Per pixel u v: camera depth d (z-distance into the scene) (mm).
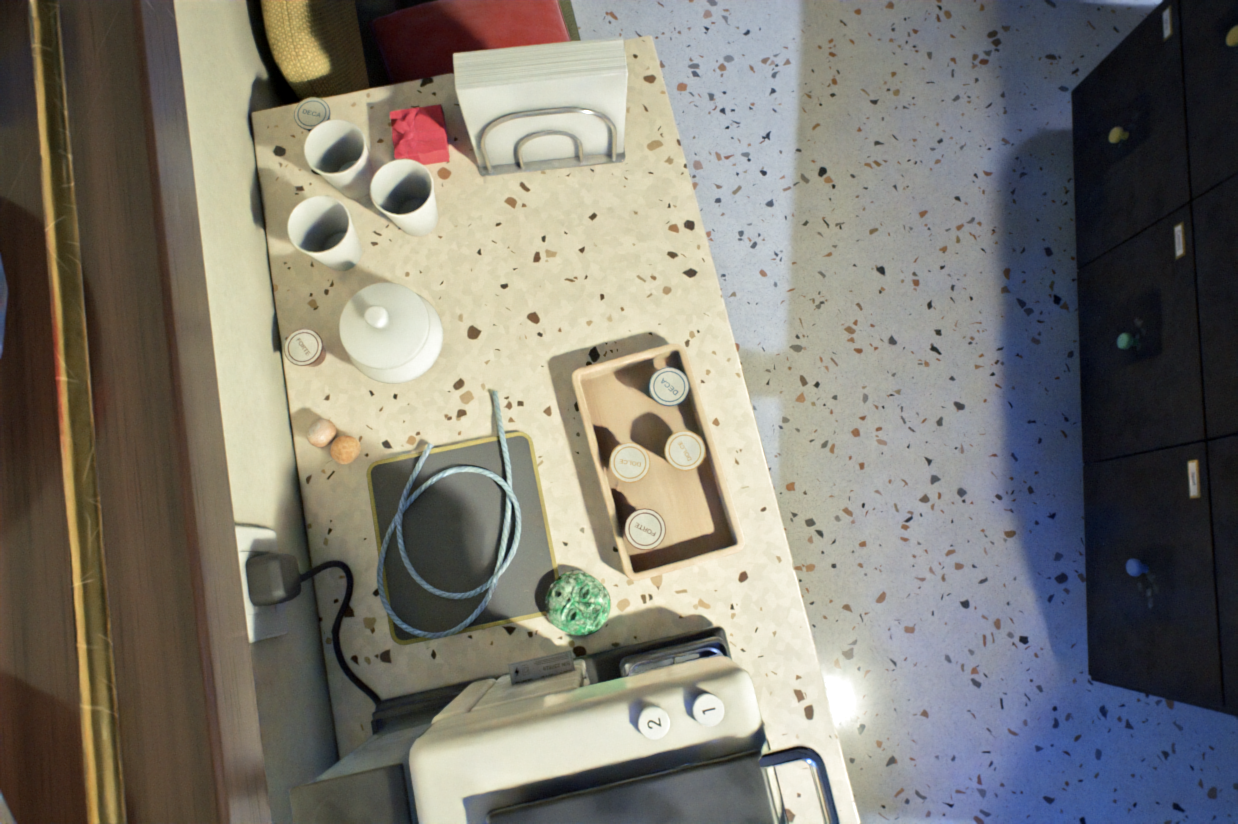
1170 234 1287
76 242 157
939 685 1471
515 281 711
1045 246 1659
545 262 715
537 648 644
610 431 678
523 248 718
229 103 704
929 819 1422
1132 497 1316
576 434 681
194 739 161
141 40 196
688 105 1731
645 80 755
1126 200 1412
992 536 1530
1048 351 1610
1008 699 1466
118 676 163
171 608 166
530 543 658
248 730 175
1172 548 1212
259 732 179
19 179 187
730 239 1663
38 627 165
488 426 683
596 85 624
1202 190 1225
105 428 174
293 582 540
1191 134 1262
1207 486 1154
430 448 671
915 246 1659
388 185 689
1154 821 1421
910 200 1682
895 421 1579
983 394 1591
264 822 173
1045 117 1724
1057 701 1465
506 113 649
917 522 1536
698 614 649
